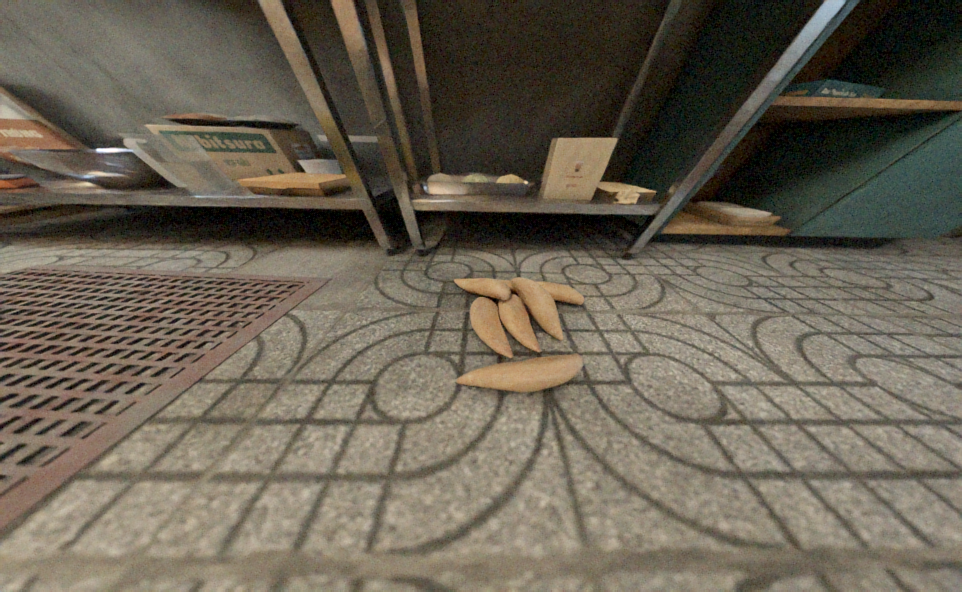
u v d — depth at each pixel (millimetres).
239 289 485
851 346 382
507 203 514
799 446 251
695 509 205
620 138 785
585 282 544
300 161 628
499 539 187
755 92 345
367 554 179
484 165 862
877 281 579
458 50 610
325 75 652
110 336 363
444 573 172
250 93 686
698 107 574
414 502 205
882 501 212
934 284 571
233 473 220
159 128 573
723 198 904
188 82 665
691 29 579
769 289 534
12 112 606
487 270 585
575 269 600
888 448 251
